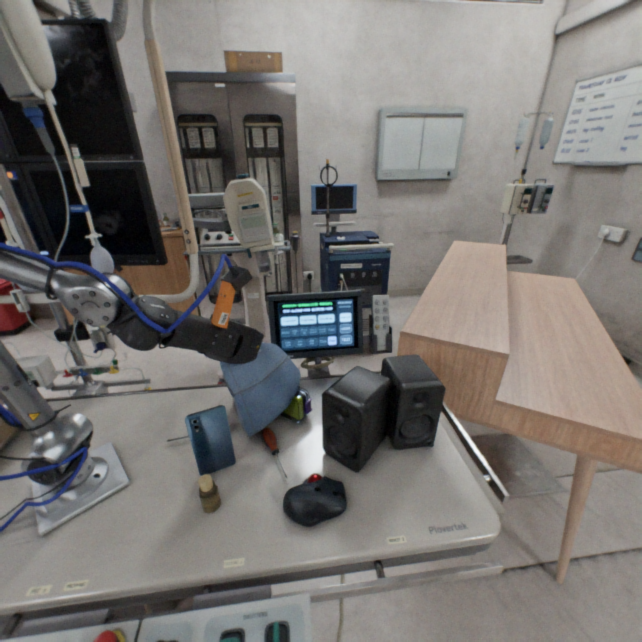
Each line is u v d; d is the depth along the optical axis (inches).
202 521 22.99
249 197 59.03
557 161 107.38
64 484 23.87
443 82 106.83
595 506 55.35
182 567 20.38
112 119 40.89
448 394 39.77
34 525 22.88
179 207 44.26
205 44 95.10
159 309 19.73
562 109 104.93
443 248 133.59
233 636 17.03
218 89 84.46
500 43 103.88
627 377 40.56
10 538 22.10
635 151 83.98
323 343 39.05
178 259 103.08
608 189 91.91
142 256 48.94
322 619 42.11
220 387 36.75
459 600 43.75
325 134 109.49
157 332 19.33
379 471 26.51
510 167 122.01
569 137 102.63
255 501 24.29
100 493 24.57
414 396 26.20
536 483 59.30
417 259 134.40
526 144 118.95
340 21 96.49
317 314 38.37
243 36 95.33
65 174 43.97
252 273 78.42
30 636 17.18
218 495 23.68
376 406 24.95
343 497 23.89
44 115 40.83
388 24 98.20
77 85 39.32
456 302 46.89
